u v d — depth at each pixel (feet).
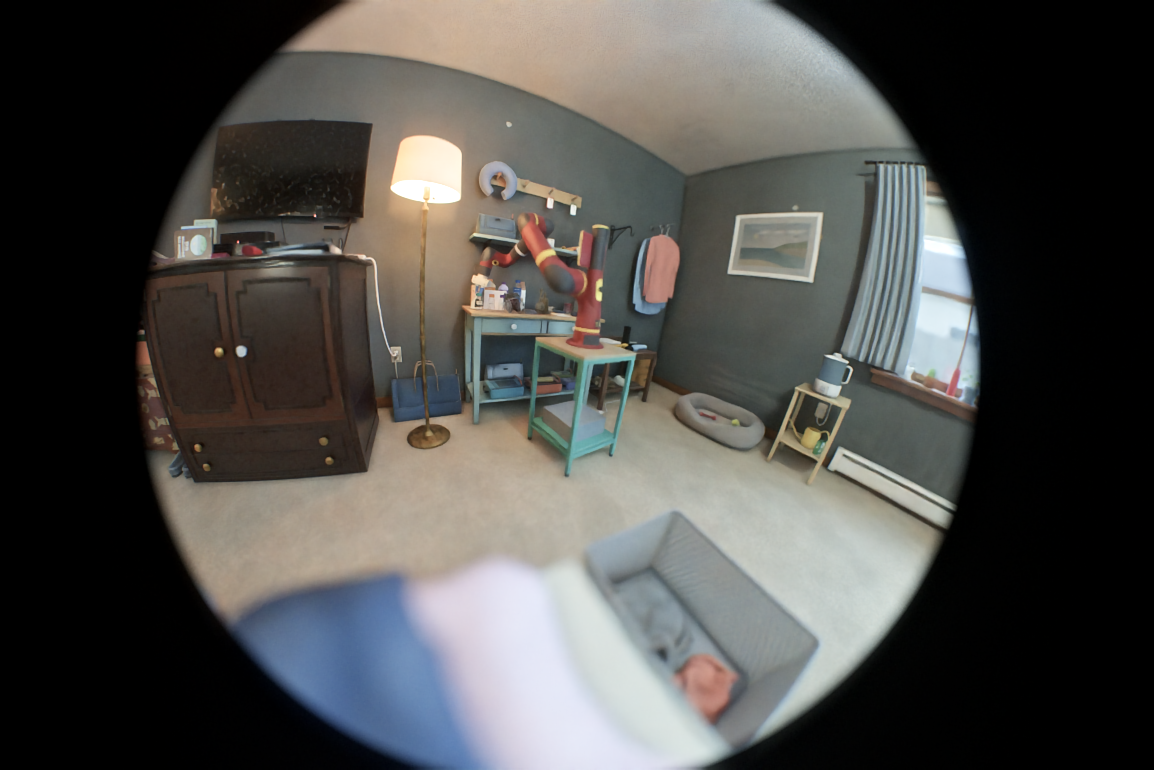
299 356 2.659
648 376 7.633
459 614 0.659
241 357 2.232
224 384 2.155
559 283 3.669
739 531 3.199
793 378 5.596
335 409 3.081
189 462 1.931
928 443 2.700
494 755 0.279
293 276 2.366
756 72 2.738
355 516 2.743
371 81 3.188
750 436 5.289
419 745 0.238
